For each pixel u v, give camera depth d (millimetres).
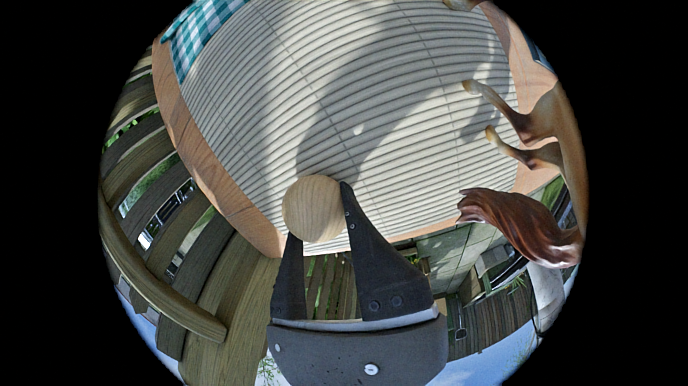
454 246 1301
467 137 80
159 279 63
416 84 68
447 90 65
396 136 91
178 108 78
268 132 98
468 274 1765
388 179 112
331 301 805
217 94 76
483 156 85
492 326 1199
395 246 1398
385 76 68
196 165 126
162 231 203
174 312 54
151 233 518
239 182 131
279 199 138
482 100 60
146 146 69
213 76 64
